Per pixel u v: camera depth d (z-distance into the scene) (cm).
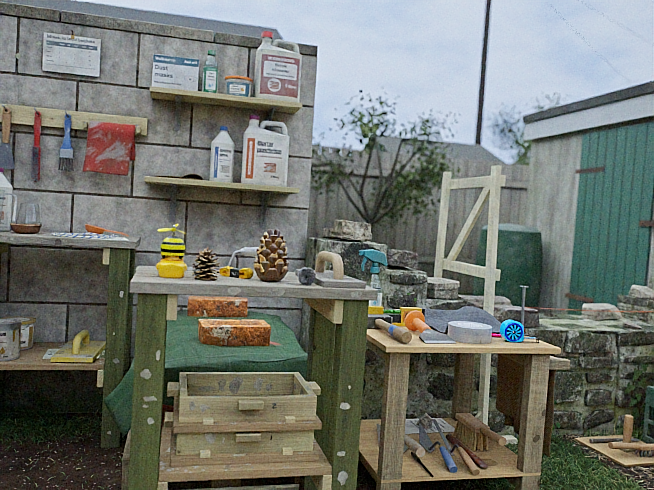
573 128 489.5
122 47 247.0
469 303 281.2
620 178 439.8
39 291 244.8
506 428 254.1
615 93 441.0
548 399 198.6
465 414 213.4
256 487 182.9
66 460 204.0
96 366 213.6
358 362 148.5
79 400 251.1
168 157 254.0
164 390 180.8
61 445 216.5
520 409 205.8
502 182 243.1
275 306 269.1
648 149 415.0
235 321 204.9
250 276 153.4
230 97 242.0
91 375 251.8
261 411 150.0
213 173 247.4
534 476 186.6
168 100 252.5
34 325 232.4
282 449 150.5
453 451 195.7
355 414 149.1
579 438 255.2
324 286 145.4
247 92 248.4
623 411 268.6
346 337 147.3
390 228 729.7
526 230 501.6
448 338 182.1
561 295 503.0
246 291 139.6
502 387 219.1
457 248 277.0
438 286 246.7
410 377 242.8
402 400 174.2
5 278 241.6
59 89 242.1
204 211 259.0
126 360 244.3
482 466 186.1
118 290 213.7
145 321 135.5
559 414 257.9
